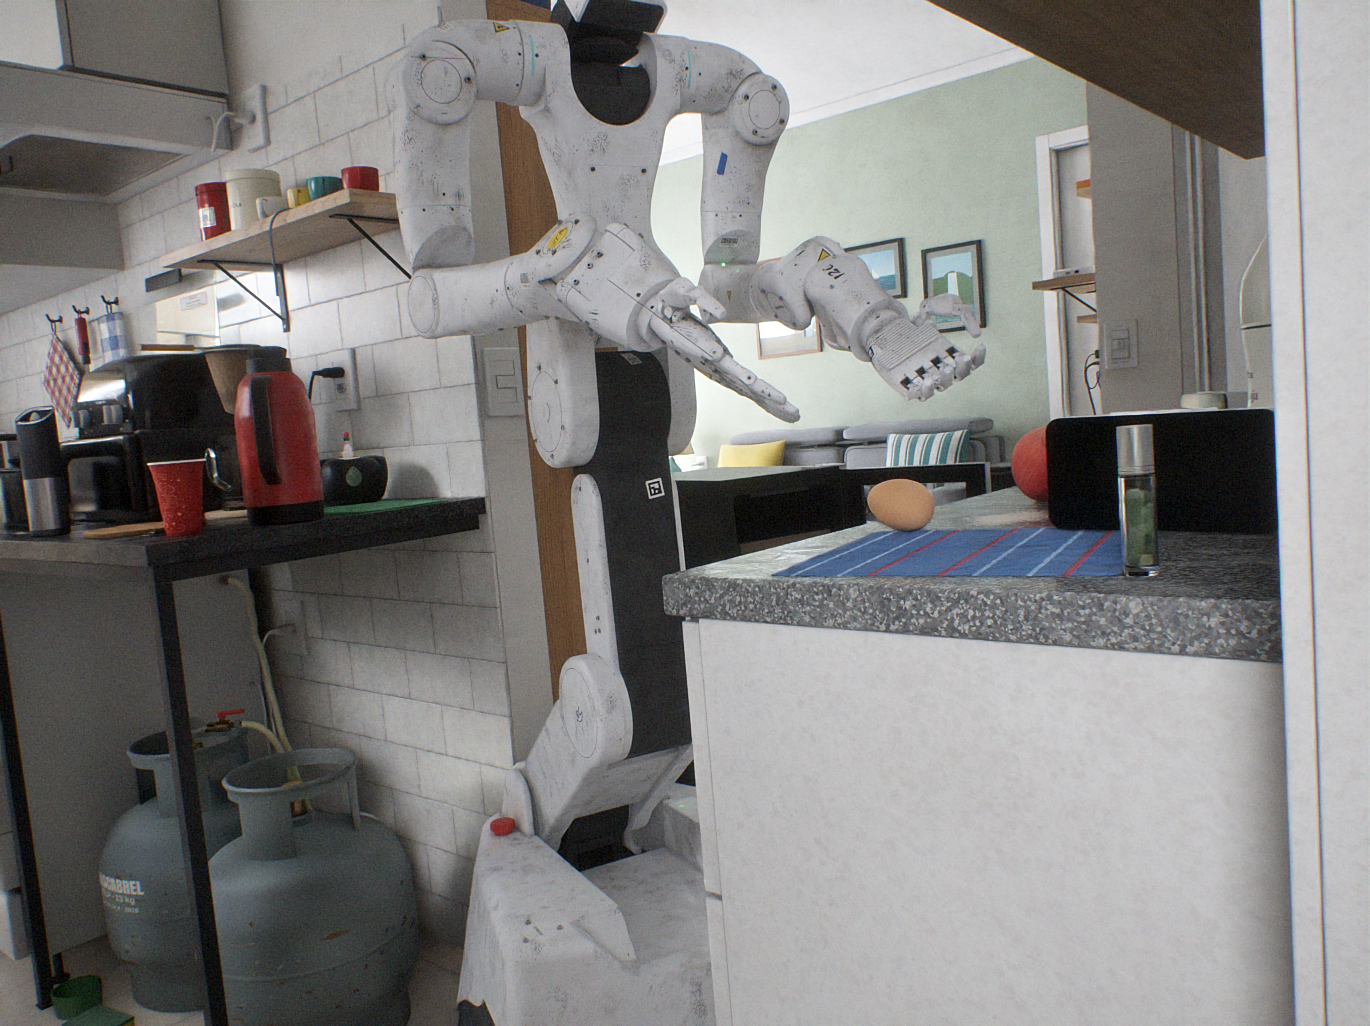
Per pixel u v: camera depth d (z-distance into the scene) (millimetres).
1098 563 665
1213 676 543
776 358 5988
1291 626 457
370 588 2173
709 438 6370
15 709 2046
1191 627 543
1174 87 990
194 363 1996
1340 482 438
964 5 734
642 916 1547
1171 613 548
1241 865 545
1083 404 4971
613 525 1454
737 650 743
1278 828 532
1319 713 454
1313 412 442
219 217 2140
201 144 2255
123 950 1959
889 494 877
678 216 6316
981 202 5113
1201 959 564
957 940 658
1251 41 870
